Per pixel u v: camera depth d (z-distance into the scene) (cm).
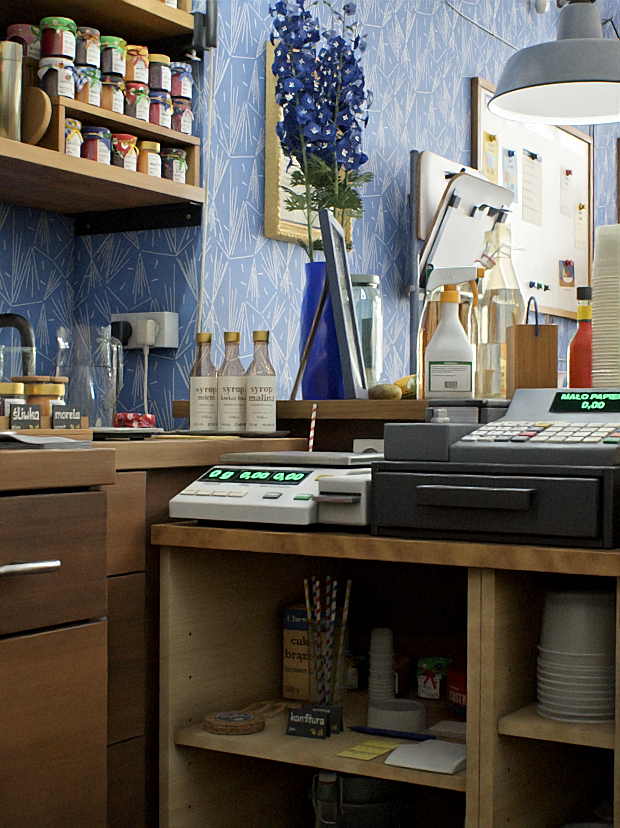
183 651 193.3
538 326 211.6
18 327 221.9
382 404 219.8
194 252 252.0
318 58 280.6
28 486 133.4
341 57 246.9
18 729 132.5
